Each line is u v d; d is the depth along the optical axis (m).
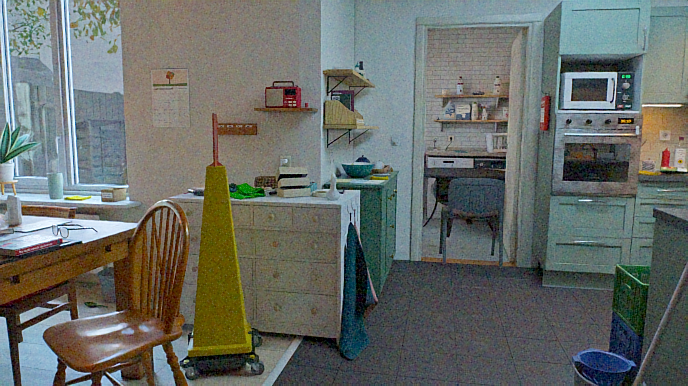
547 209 3.738
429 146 7.072
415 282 3.895
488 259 4.595
